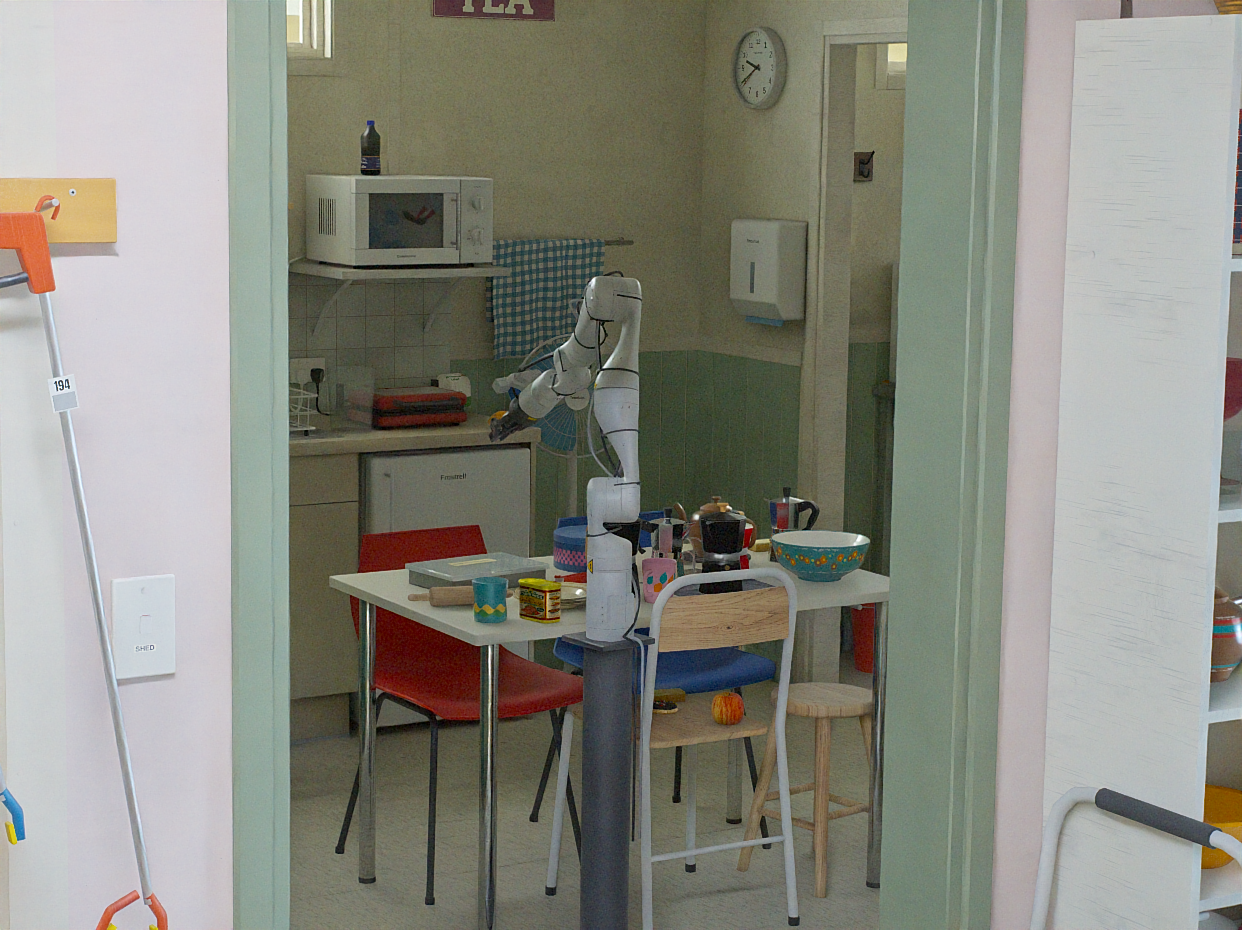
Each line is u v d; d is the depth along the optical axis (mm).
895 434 3505
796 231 7726
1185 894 3302
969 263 3343
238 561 2828
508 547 7372
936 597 3447
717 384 8249
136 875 2830
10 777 2737
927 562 3460
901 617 3519
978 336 3365
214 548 2827
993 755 3461
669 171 8189
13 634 2717
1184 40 3208
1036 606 3488
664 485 8336
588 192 8039
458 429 7318
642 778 5436
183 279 2766
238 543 2825
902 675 3525
